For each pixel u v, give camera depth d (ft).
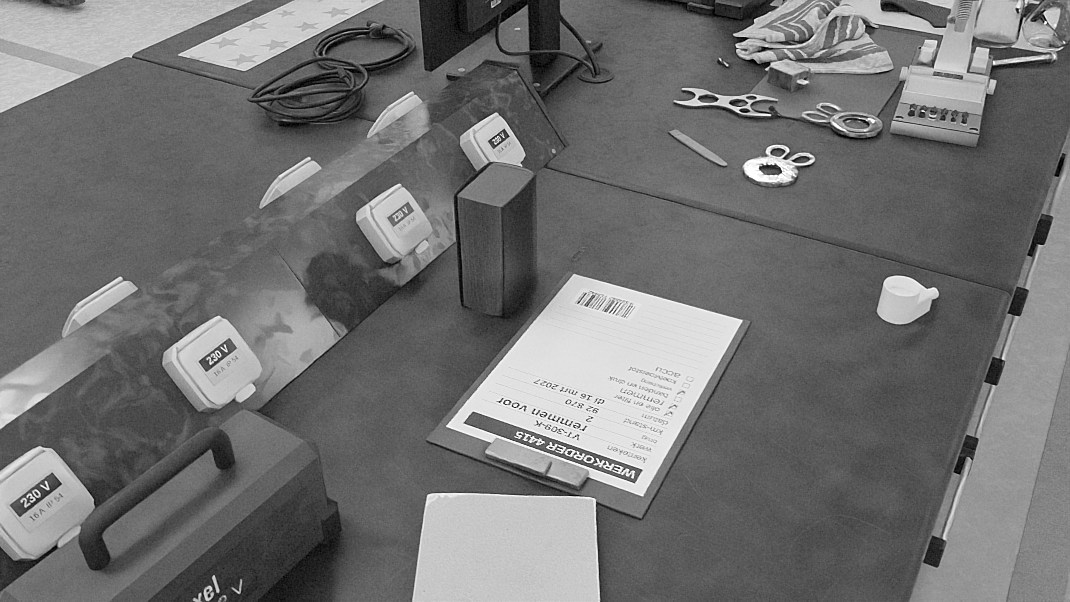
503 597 2.717
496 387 3.473
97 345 3.147
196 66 5.746
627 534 2.959
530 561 2.812
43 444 2.916
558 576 2.773
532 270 3.899
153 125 5.149
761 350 3.636
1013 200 4.456
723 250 4.162
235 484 2.621
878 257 4.112
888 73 5.539
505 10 5.451
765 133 5.000
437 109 4.471
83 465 2.975
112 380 3.101
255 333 3.479
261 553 2.685
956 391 3.446
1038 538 7.116
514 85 4.767
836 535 2.947
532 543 2.862
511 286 3.757
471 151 4.393
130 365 3.152
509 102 4.709
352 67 5.595
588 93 5.397
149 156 4.880
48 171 4.771
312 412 3.399
